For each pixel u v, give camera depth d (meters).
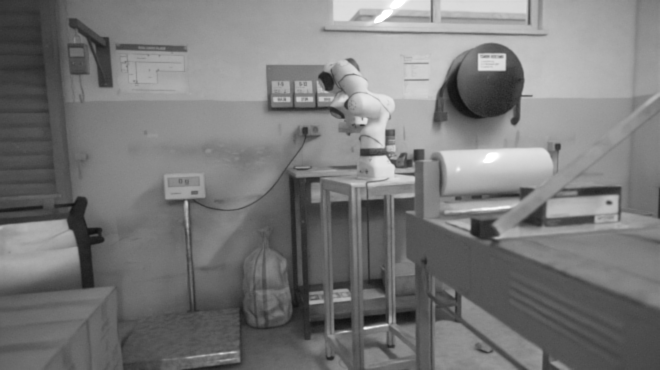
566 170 1.164
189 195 2.761
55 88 2.618
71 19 2.239
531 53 3.276
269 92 2.937
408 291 2.810
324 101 2.960
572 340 0.848
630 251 1.004
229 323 2.592
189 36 2.812
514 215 1.147
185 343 2.345
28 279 2.058
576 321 0.840
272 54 2.920
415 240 1.623
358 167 2.068
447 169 1.496
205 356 2.212
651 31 3.293
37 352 1.049
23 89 2.628
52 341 1.106
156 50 2.781
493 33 3.184
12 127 2.634
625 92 3.461
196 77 2.844
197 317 2.697
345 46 3.008
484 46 2.992
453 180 1.503
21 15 2.597
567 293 0.860
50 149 2.679
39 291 2.082
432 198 1.538
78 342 1.175
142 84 2.785
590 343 0.808
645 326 0.693
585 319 0.815
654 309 0.679
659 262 0.912
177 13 2.785
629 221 1.348
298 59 2.956
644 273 0.843
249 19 2.872
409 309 2.652
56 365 1.040
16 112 2.637
